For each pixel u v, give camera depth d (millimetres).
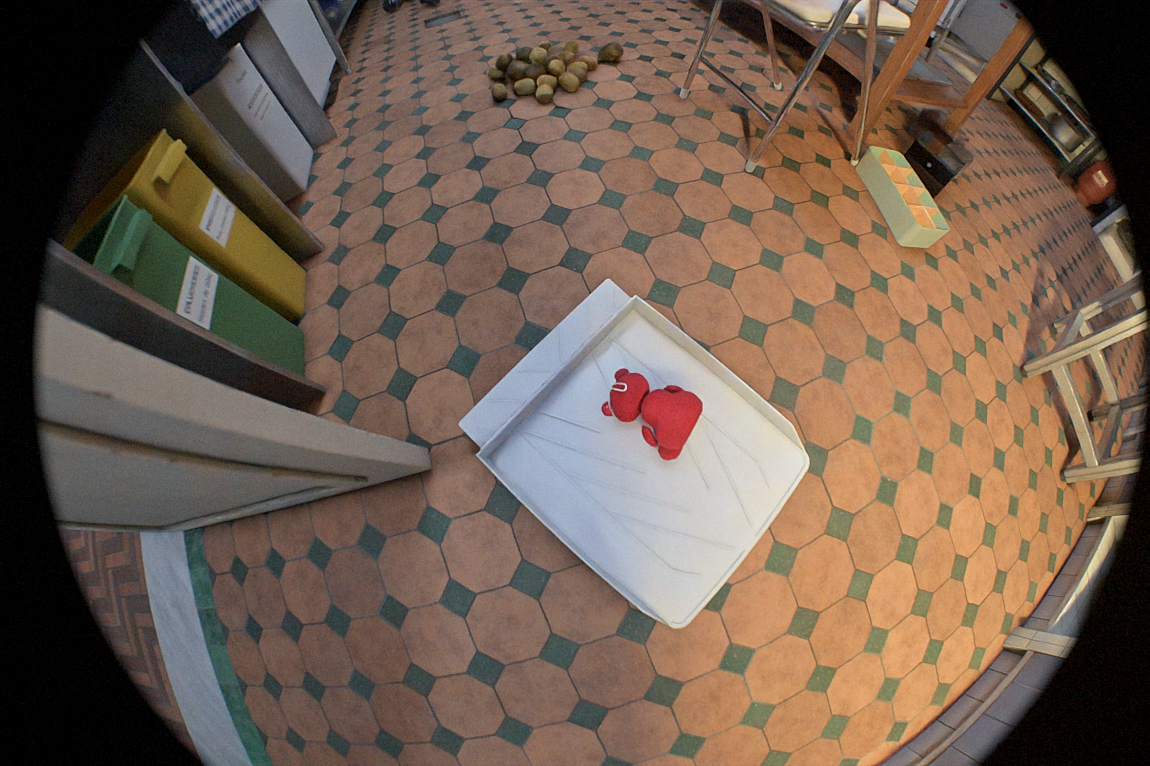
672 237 756
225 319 451
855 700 423
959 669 403
